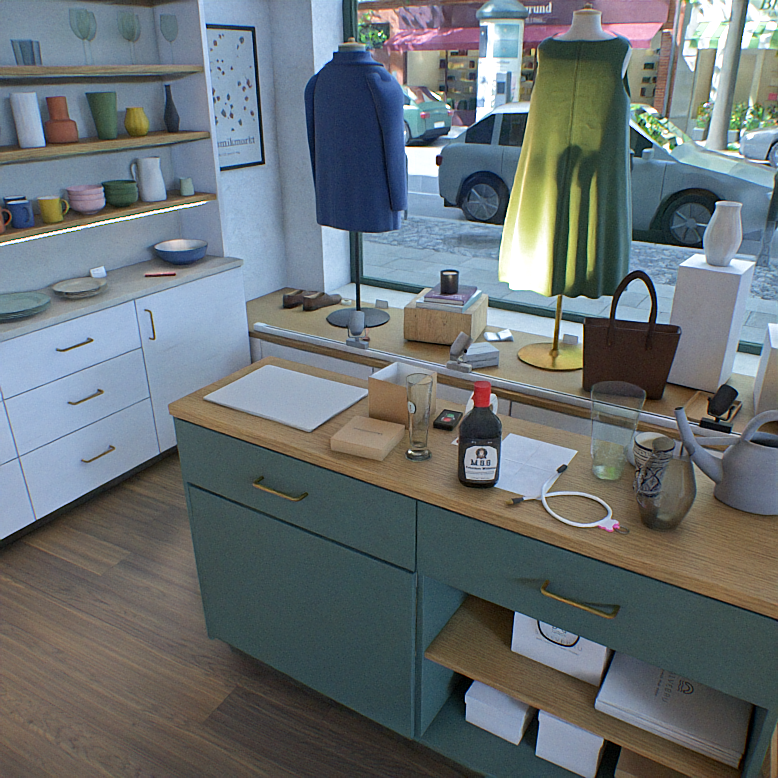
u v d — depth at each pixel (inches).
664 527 52.56
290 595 73.32
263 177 155.71
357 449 62.13
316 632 73.32
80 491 114.36
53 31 107.78
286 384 75.88
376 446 61.58
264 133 152.84
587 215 110.88
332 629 71.63
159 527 111.91
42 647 88.29
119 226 126.35
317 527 66.74
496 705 70.91
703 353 112.17
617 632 52.65
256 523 71.80
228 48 137.73
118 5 116.06
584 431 109.86
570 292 115.45
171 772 72.47
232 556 76.38
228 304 134.01
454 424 66.92
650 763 63.83
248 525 72.67
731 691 49.25
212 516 75.57
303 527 67.86
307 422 67.72
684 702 59.31
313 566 69.42
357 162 128.77
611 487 57.65
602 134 106.98
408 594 63.55
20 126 99.46
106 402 114.89
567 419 110.68
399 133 126.04
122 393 117.28
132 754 74.37
